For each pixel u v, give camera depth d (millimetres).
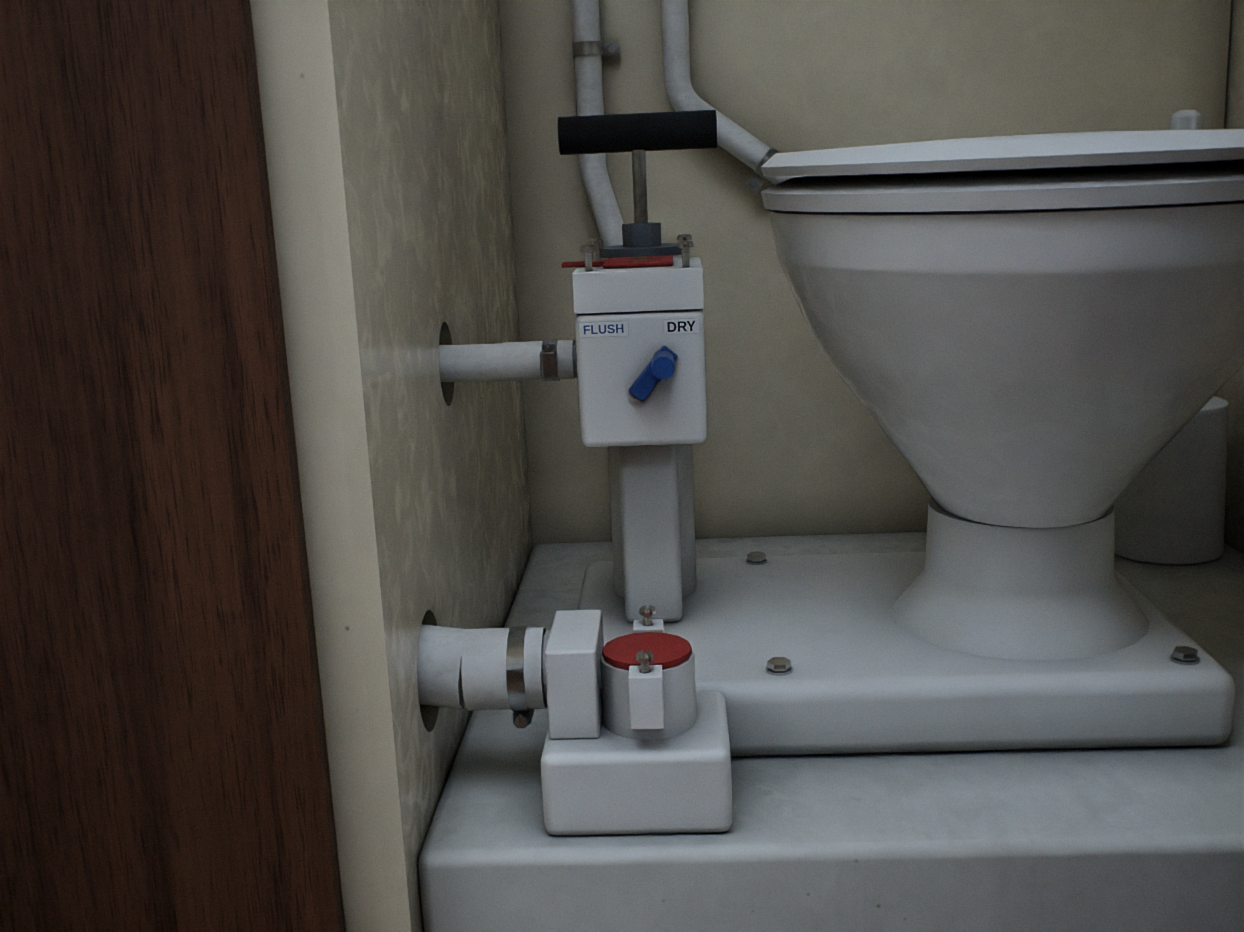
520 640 750
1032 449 755
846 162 710
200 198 597
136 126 591
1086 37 1172
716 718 747
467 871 709
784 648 849
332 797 680
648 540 891
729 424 1266
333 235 613
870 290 731
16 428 626
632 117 897
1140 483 1139
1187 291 670
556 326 1251
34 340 616
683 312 796
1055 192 644
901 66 1184
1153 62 1175
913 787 760
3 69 587
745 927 710
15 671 655
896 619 890
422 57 809
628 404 809
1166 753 788
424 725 779
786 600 942
